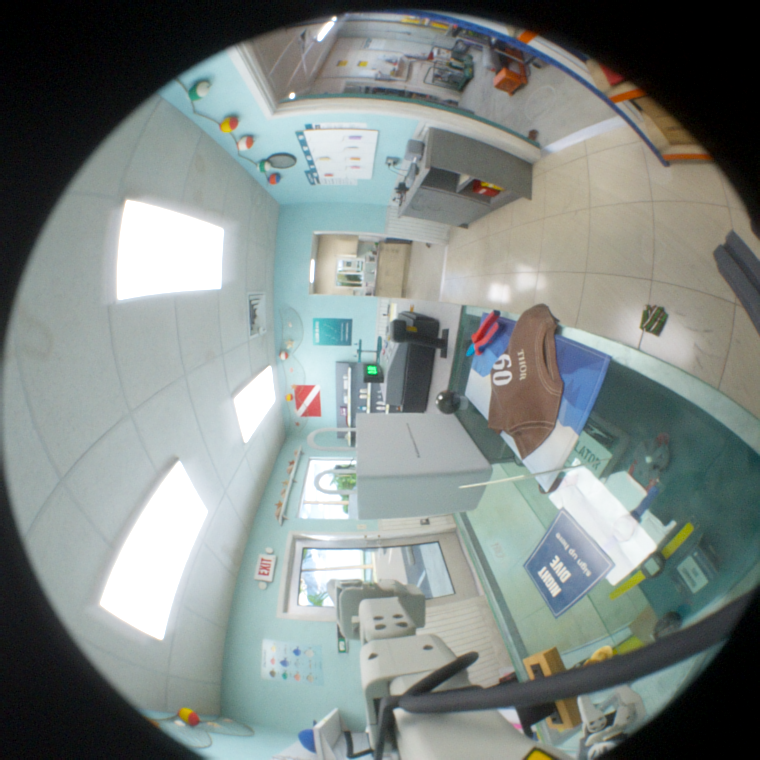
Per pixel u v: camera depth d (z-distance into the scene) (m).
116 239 0.330
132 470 0.710
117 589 0.302
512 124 0.934
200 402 1.487
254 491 2.511
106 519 0.431
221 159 0.773
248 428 2.403
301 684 0.879
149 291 0.722
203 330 1.432
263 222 1.996
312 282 5.254
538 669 0.171
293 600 1.675
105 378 0.526
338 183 1.855
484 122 0.743
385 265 5.466
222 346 1.775
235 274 1.755
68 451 0.269
